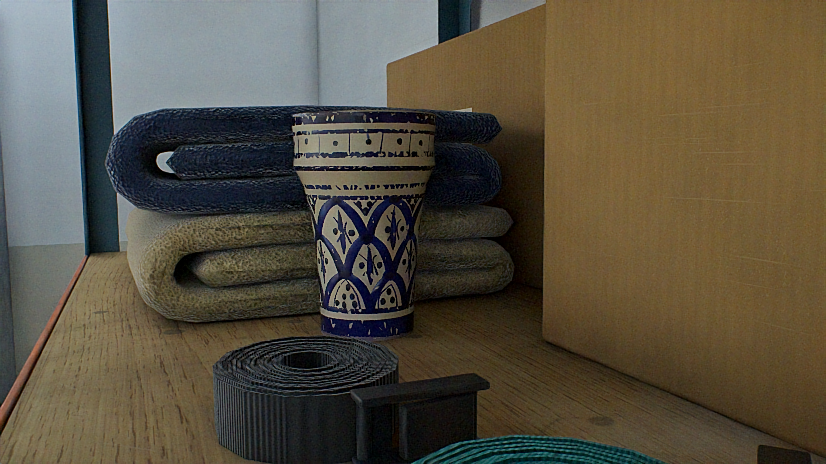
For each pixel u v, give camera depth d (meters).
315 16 1.762
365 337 0.400
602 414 0.284
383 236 0.393
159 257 0.425
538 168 0.547
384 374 0.256
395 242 0.397
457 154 0.499
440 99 0.709
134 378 0.336
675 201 0.296
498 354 0.373
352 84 1.500
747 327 0.264
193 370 0.348
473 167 0.504
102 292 0.561
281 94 1.746
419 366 0.352
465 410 0.245
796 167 0.242
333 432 0.238
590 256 0.352
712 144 0.276
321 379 0.252
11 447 0.255
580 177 0.357
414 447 0.235
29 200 1.551
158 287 0.426
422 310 0.484
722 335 0.276
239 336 0.416
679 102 0.291
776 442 0.254
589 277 0.354
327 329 0.410
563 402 0.298
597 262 0.347
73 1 0.755
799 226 0.242
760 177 0.256
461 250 0.513
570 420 0.277
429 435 0.238
